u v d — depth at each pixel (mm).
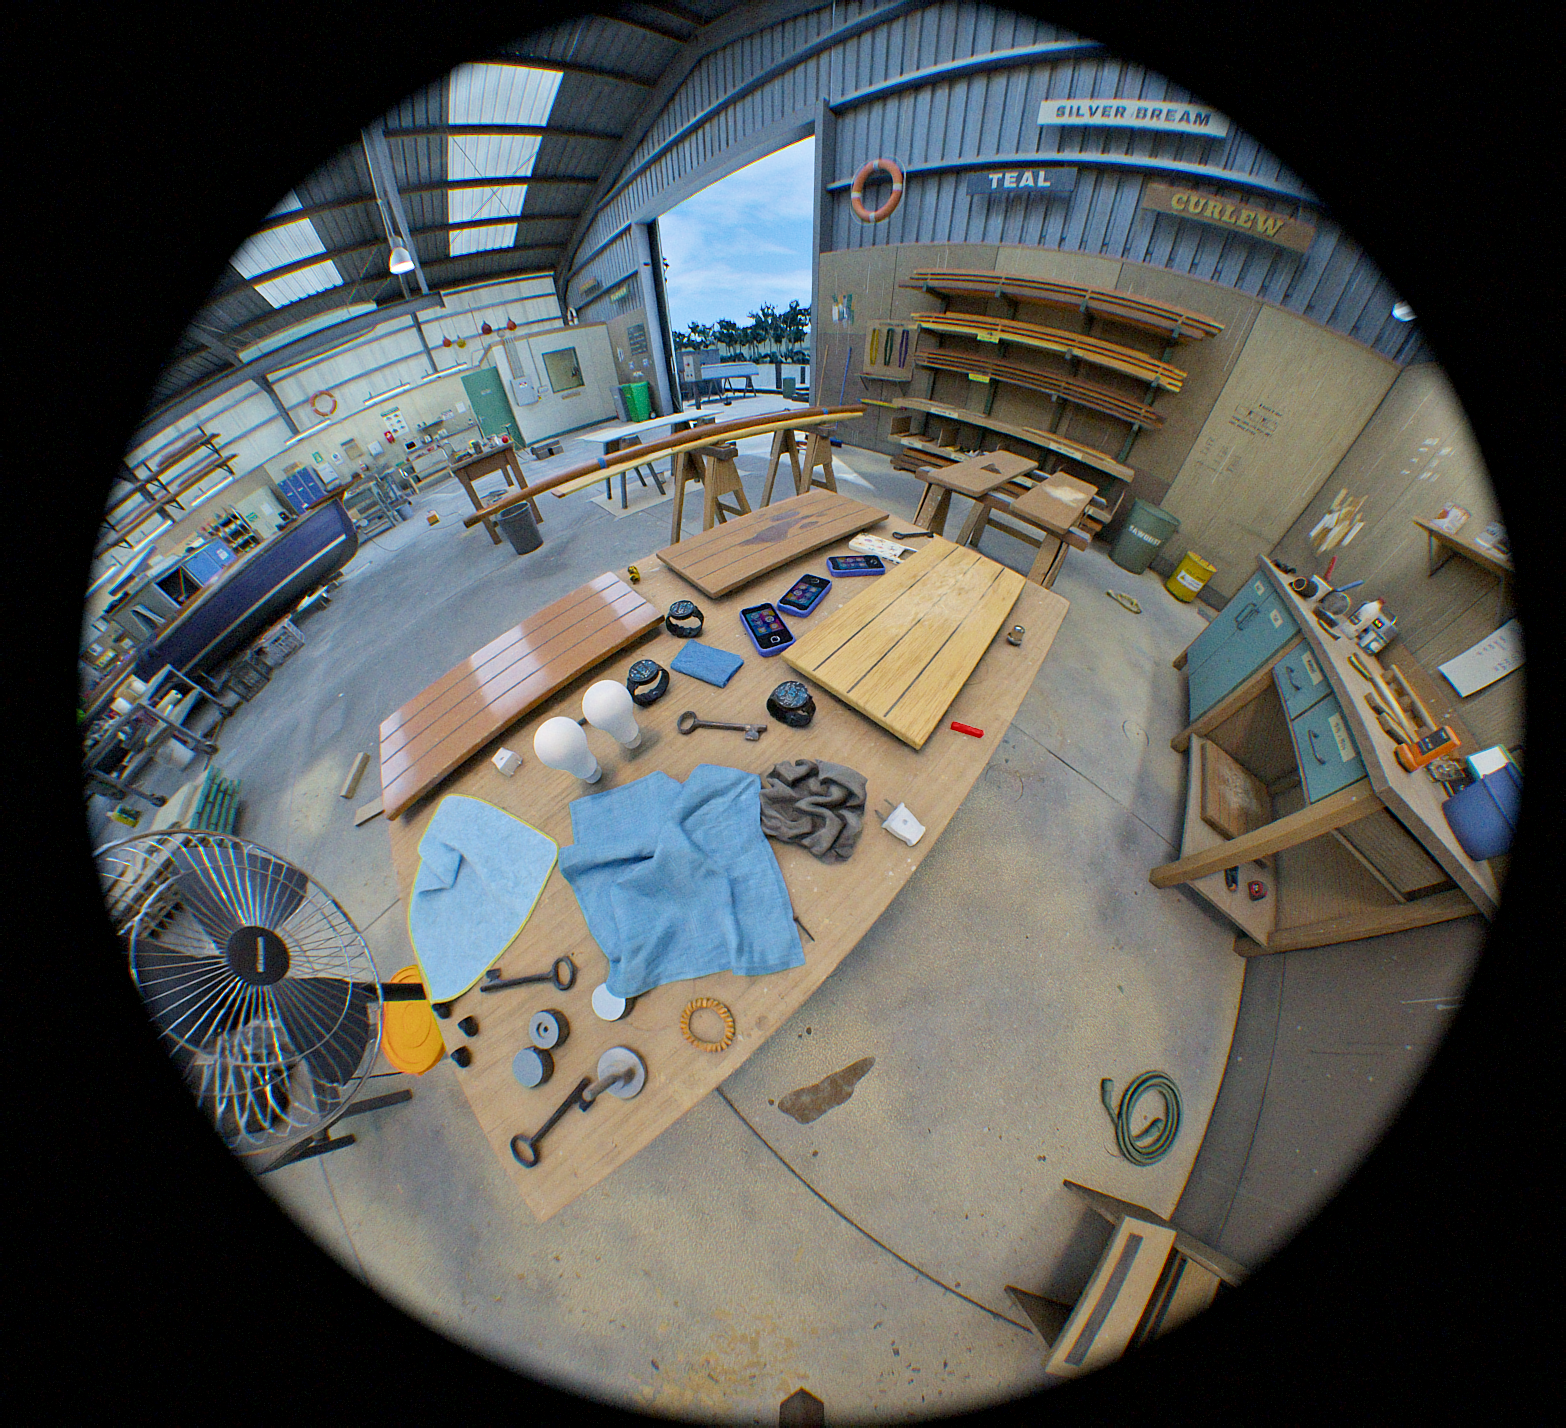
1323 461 938
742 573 633
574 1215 363
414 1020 440
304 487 3609
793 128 1366
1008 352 2223
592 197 2955
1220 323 972
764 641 550
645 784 411
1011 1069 641
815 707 449
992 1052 678
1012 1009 746
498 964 267
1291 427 1009
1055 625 631
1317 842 604
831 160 1610
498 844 348
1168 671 1619
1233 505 1648
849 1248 369
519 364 4685
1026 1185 427
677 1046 245
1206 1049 535
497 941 280
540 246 3853
